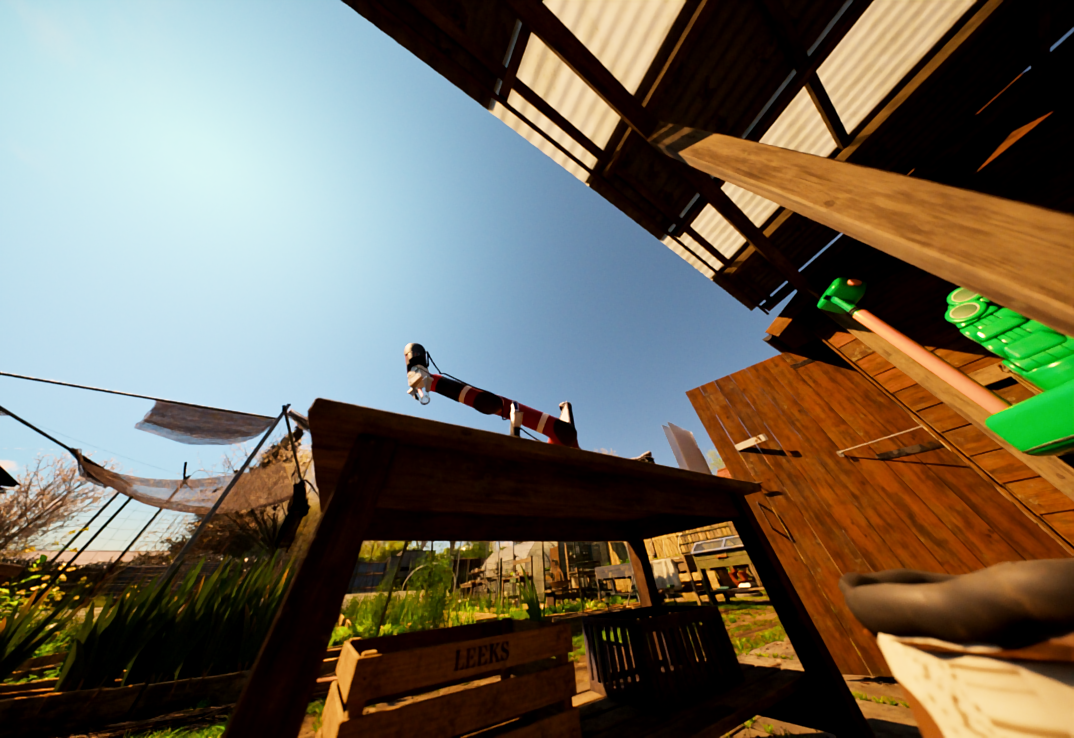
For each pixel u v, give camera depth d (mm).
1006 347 830
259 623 2044
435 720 421
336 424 456
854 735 649
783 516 1763
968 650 209
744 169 693
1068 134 1318
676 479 858
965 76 1383
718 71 1254
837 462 1728
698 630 792
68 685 1571
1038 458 1107
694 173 1327
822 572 1544
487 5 1033
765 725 1026
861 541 1510
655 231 1725
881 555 1443
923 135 1556
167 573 2250
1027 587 197
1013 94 1393
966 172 1583
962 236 351
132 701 1579
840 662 1359
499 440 577
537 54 1139
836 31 1143
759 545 926
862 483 1616
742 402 2261
